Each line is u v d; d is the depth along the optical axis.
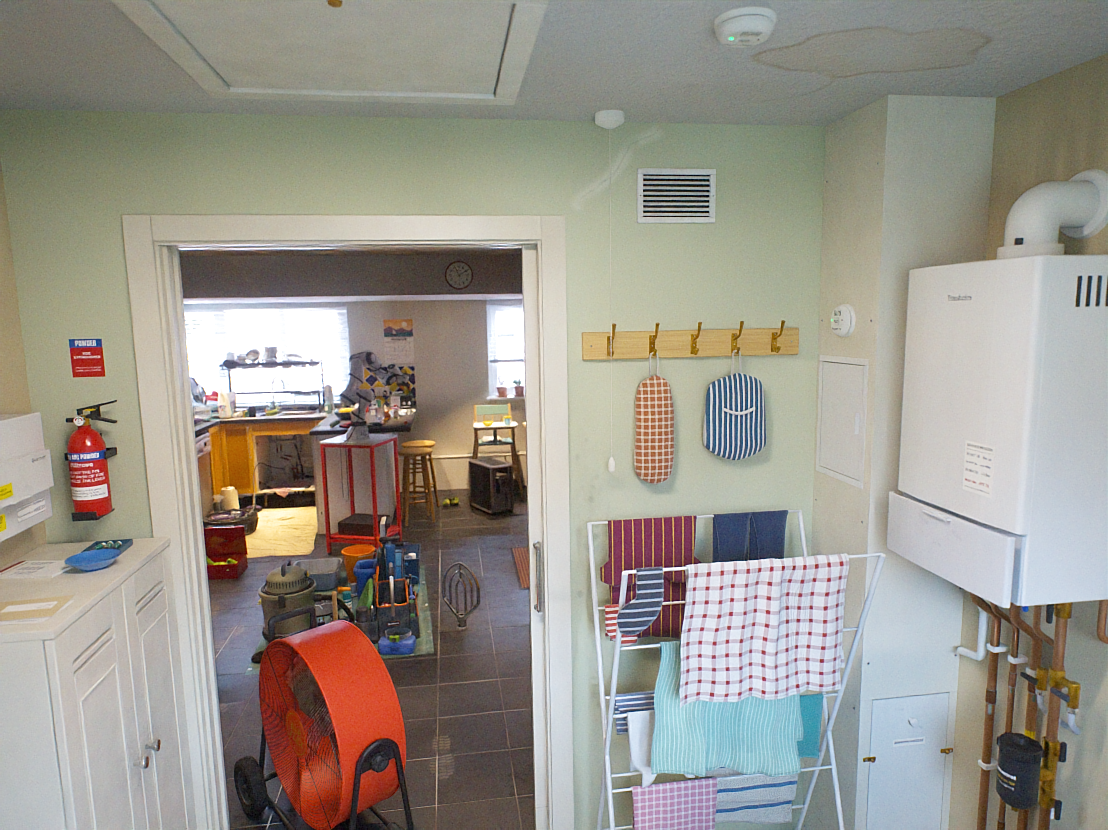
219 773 2.179
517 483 7.570
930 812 2.101
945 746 2.081
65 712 1.403
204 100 1.738
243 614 4.531
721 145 2.047
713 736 1.818
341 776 2.437
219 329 7.438
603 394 2.096
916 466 1.746
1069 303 1.395
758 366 2.153
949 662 2.041
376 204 1.933
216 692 2.151
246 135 1.864
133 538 1.960
